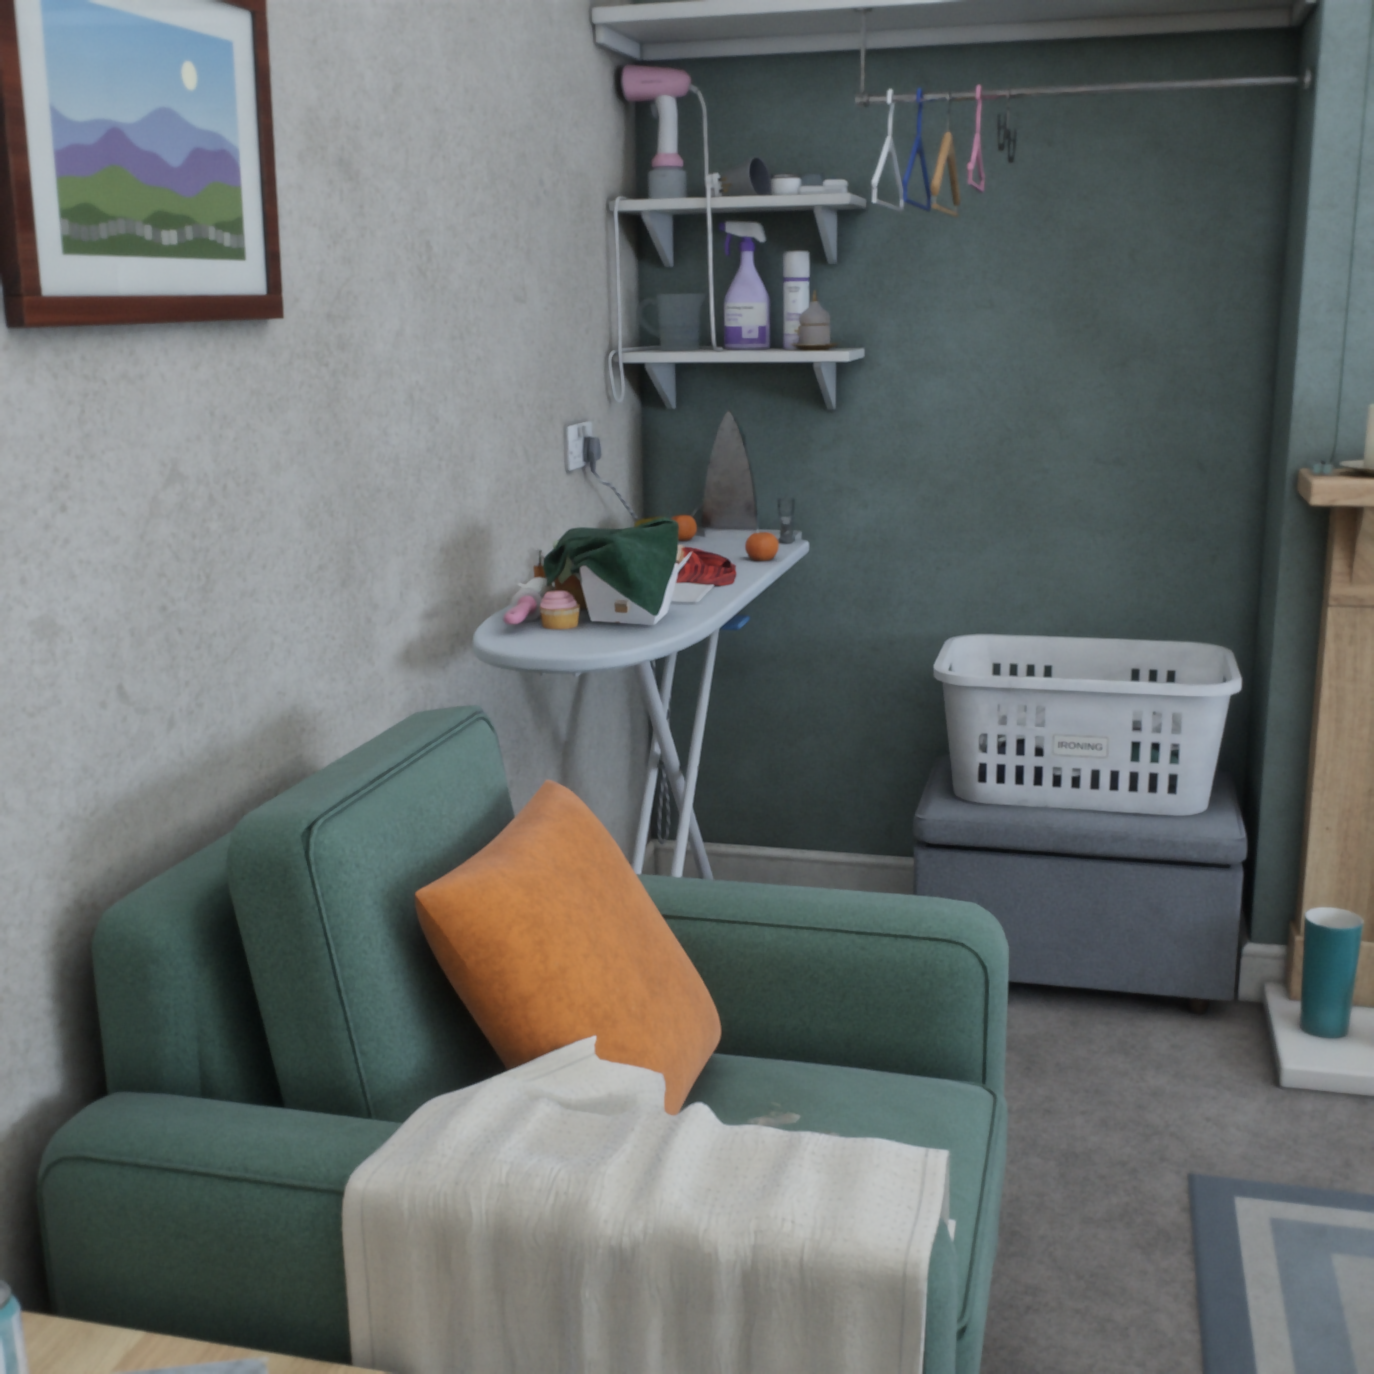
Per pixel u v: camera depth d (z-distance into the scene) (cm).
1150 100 315.6
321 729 216.7
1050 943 312.1
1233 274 319.6
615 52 326.6
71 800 164.3
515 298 278.9
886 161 331.0
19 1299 160.1
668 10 305.8
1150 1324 219.1
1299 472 290.6
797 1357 133.9
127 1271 151.5
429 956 171.9
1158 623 340.0
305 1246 145.2
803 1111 186.3
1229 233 317.9
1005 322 332.9
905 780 362.8
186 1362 143.1
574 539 251.7
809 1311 132.5
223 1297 149.0
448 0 245.4
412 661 244.4
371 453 227.3
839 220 336.3
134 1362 143.2
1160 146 317.2
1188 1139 266.6
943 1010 200.6
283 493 203.5
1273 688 303.3
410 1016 166.9
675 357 330.0
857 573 353.9
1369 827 296.9
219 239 183.0
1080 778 330.1
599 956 173.1
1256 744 322.7
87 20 157.1
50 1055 163.0
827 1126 182.8
